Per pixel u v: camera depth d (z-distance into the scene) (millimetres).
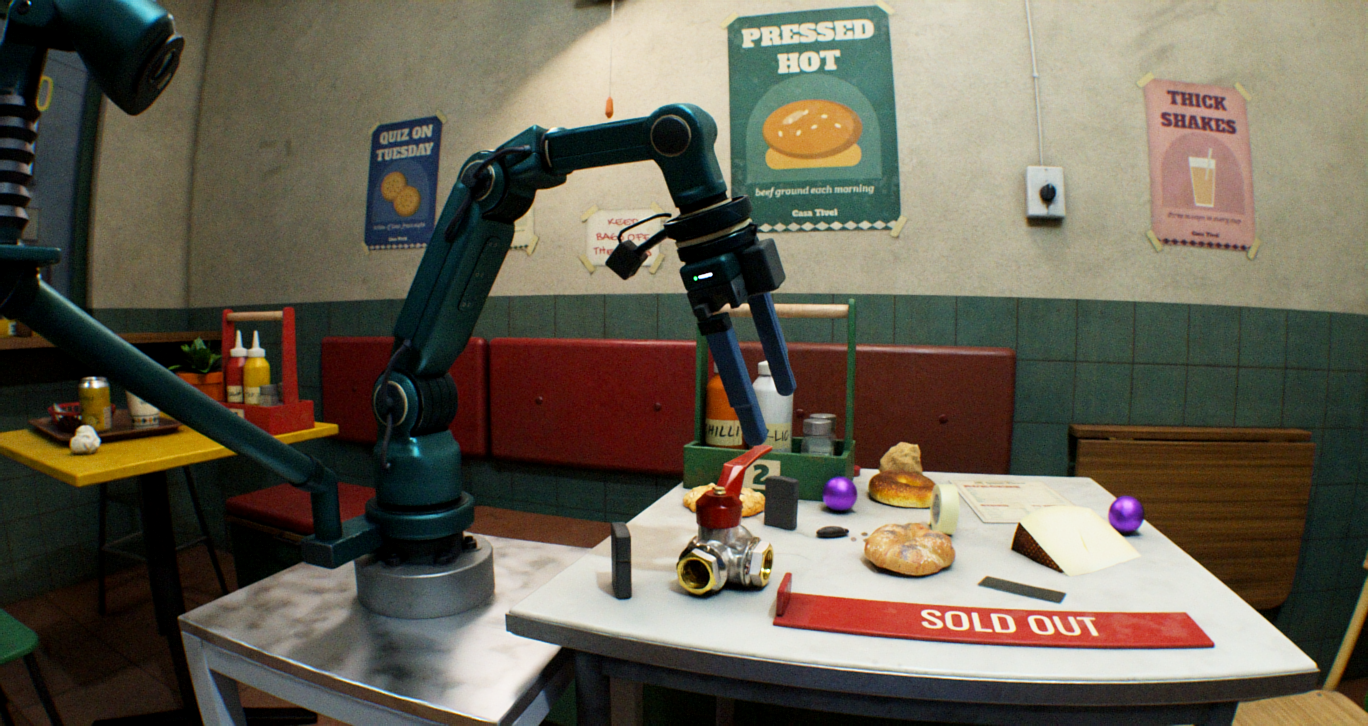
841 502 736
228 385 1217
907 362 1431
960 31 1383
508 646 521
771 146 1544
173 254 2206
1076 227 1339
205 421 373
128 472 830
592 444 1680
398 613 556
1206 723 348
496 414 1764
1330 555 1143
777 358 558
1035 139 1352
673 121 444
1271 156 1157
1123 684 336
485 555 622
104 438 963
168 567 1123
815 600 492
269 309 2113
